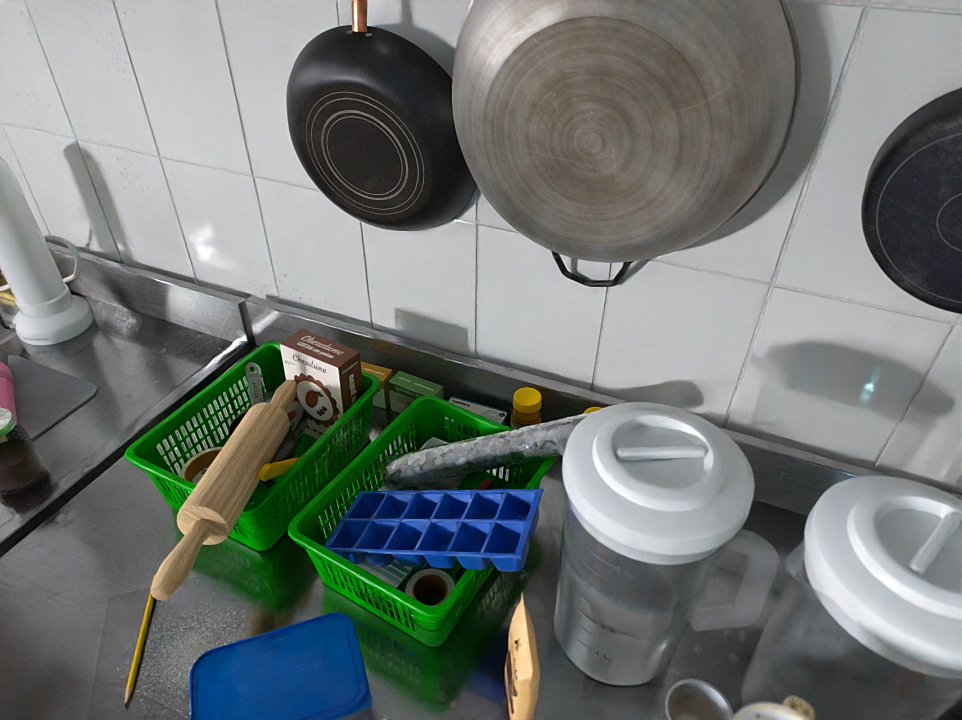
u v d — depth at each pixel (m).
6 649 0.762
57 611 0.800
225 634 0.780
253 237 1.132
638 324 0.913
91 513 0.919
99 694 0.723
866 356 0.805
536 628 0.790
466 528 0.741
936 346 0.763
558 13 0.591
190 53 0.963
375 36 0.767
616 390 0.996
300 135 0.863
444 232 0.959
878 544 0.518
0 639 0.771
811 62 0.654
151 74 1.017
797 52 0.622
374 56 0.764
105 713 0.707
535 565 0.860
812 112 0.679
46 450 1.030
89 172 1.213
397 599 0.694
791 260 0.775
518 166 0.704
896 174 0.629
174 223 1.197
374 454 0.873
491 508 0.782
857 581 0.508
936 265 0.643
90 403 1.118
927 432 0.829
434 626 0.721
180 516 0.708
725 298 0.838
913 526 0.545
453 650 0.767
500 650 0.768
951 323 0.744
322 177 0.902
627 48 0.588
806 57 0.654
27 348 1.239
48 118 1.174
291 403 0.977
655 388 0.964
